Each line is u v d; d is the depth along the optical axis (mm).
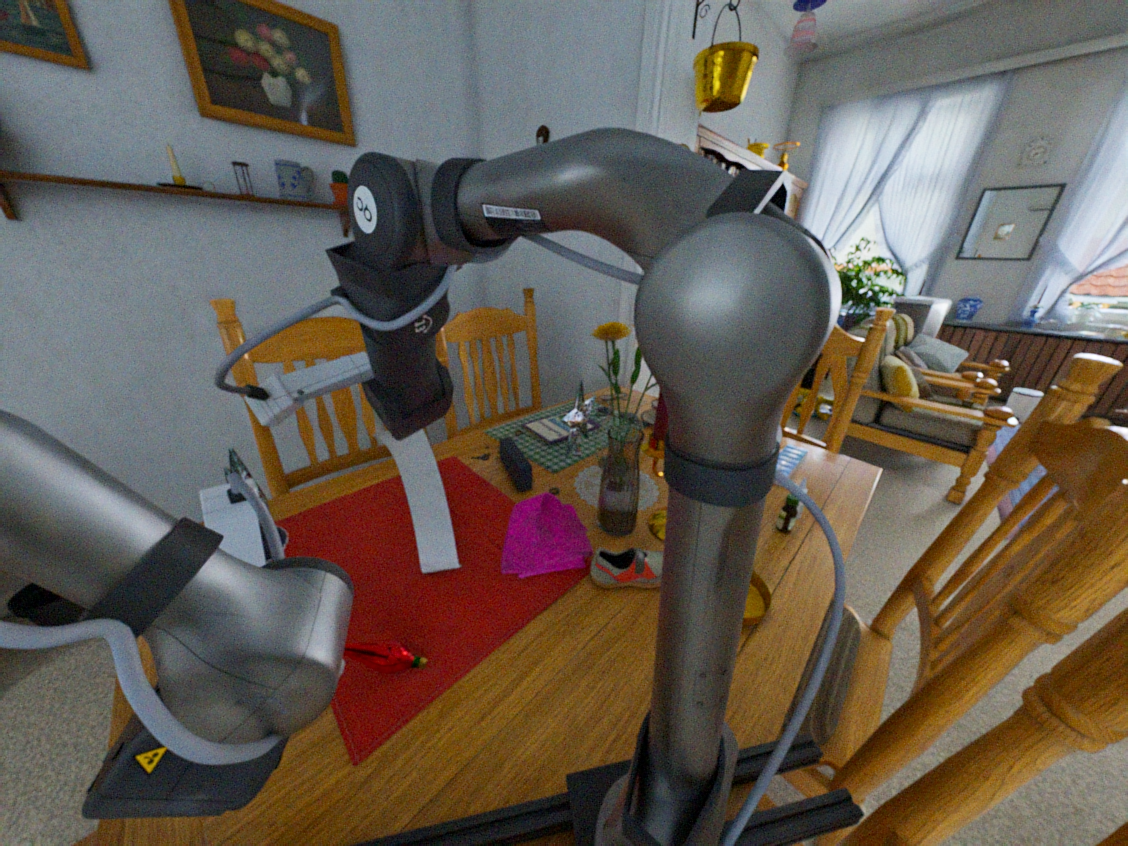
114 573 149
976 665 439
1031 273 3548
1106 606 1503
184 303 1405
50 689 1107
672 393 148
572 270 1742
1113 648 283
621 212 167
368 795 363
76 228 1188
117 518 152
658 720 234
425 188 222
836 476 938
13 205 1099
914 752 506
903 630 1375
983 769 358
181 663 162
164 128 1253
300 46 1401
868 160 4119
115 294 1282
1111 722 287
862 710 718
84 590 146
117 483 159
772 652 509
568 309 1822
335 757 389
